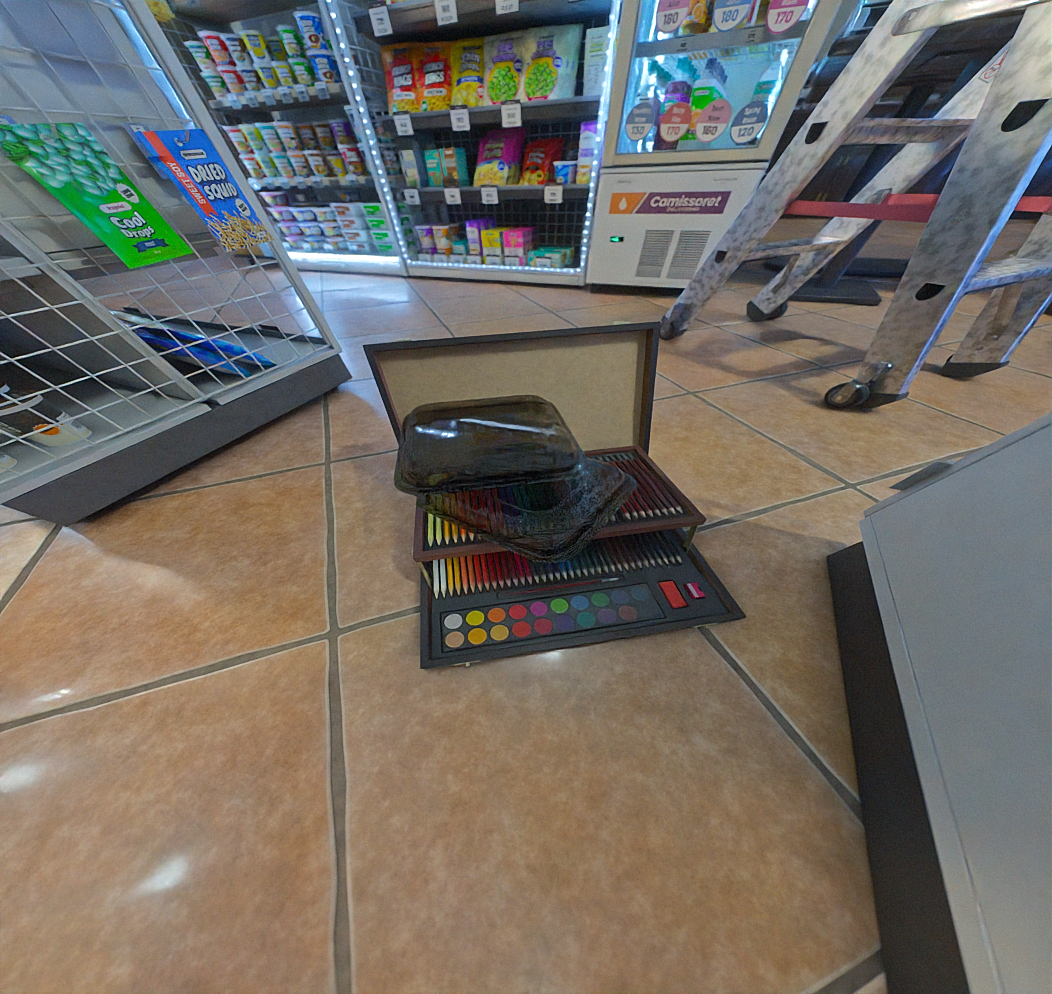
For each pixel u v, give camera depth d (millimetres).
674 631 419
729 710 357
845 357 978
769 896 266
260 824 304
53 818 311
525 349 467
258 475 665
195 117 491
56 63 394
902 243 2212
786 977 240
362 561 508
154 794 321
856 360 964
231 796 318
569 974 243
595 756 332
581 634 407
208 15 1417
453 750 339
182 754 343
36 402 503
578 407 524
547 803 309
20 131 350
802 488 595
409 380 469
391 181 1598
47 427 488
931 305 607
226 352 666
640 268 1374
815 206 700
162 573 503
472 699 371
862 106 572
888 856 266
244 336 911
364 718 361
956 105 693
